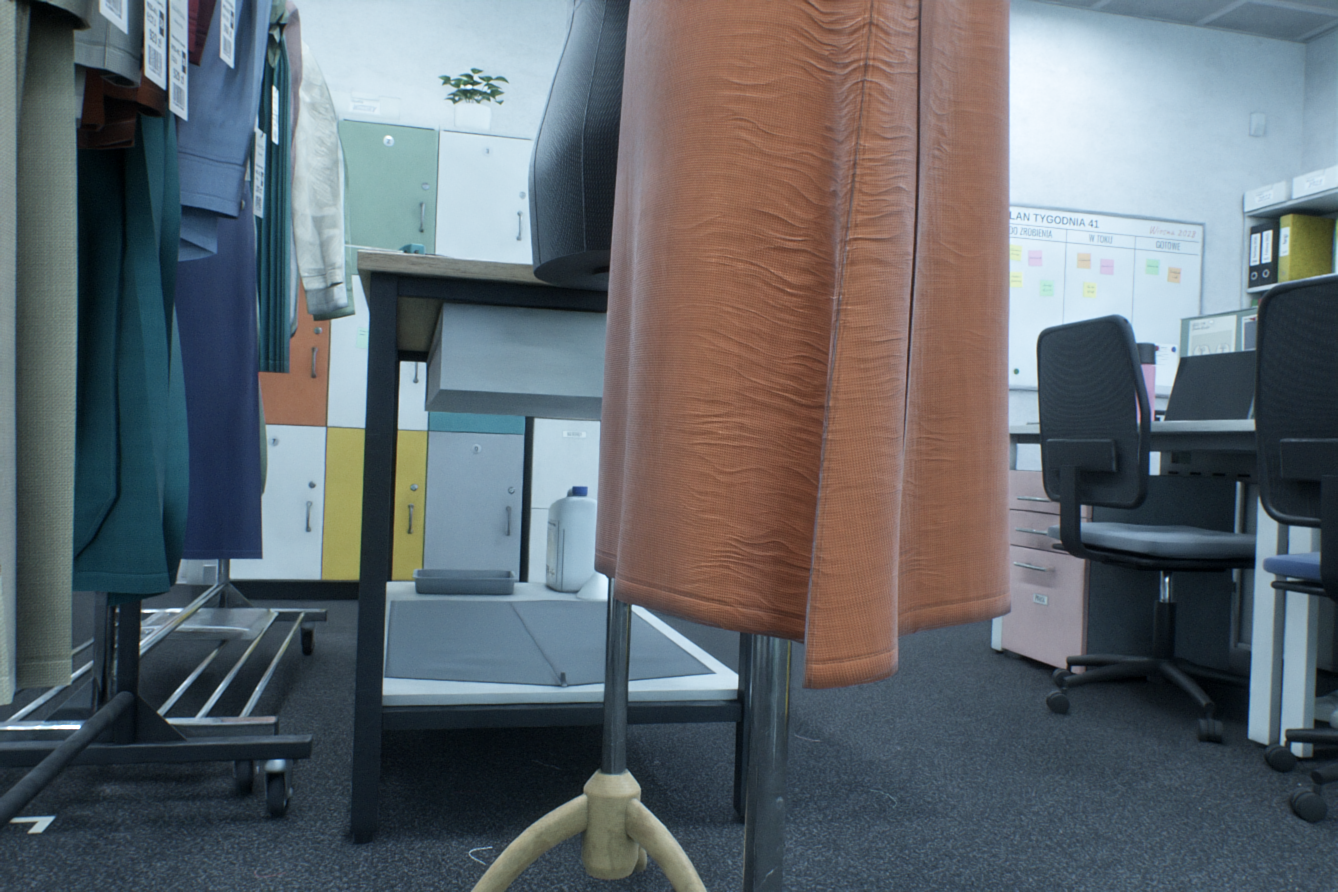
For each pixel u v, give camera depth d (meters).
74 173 0.656
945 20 0.718
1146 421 2.491
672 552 0.698
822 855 1.672
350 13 4.470
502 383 1.722
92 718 1.498
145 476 0.913
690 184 0.700
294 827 1.703
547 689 1.763
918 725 2.514
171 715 2.345
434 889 1.489
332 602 4.035
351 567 4.064
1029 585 3.326
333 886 1.486
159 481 0.919
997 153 0.753
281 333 2.038
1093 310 5.319
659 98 0.736
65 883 1.461
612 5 1.243
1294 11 5.233
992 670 3.214
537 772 2.039
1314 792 1.938
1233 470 3.222
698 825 1.784
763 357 0.693
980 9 0.749
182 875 1.503
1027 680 3.086
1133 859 1.707
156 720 1.683
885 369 0.646
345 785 1.919
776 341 0.695
